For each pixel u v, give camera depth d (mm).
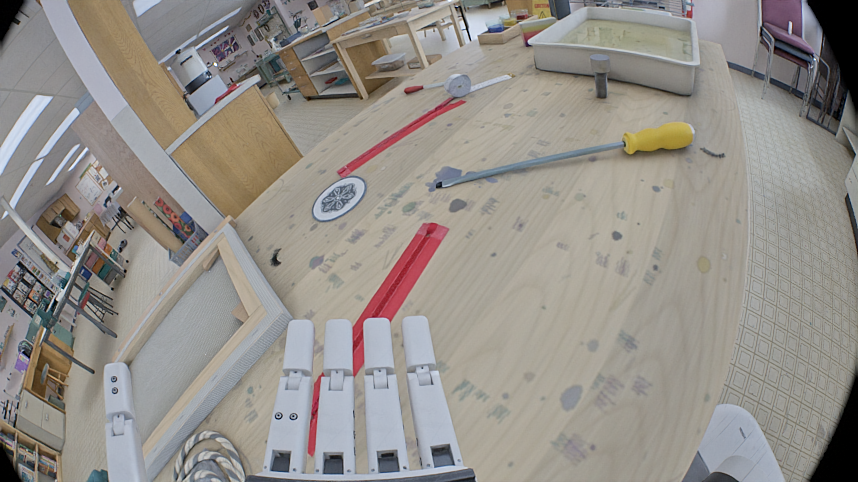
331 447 94
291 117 3727
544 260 247
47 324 1330
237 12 5085
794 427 274
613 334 185
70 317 3223
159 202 1367
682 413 128
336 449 93
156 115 1014
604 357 178
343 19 2480
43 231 3358
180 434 231
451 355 224
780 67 920
